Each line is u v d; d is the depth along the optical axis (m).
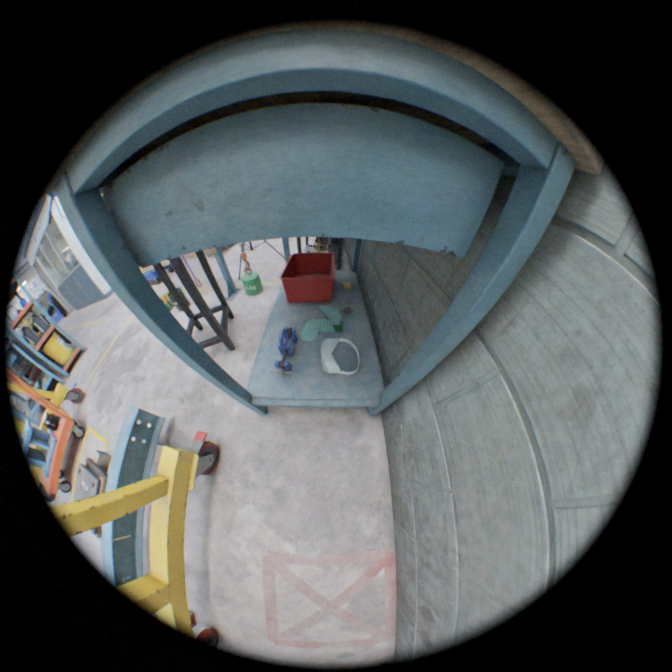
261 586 0.180
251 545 0.297
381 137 0.069
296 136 0.068
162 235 0.111
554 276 0.077
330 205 0.121
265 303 1.170
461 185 0.090
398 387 0.392
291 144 0.074
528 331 0.120
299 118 0.055
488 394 0.180
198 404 0.643
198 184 0.083
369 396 0.540
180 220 0.106
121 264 0.094
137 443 0.330
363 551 0.312
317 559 0.289
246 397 0.477
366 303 0.980
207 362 0.298
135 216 0.079
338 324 0.745
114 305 1.276
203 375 0.309
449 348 0.238
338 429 0.636
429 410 0.335
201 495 0.385
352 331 0.737
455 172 0.081
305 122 0.059
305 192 0.110
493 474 0.133
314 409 0.690
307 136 0.069
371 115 0.053
